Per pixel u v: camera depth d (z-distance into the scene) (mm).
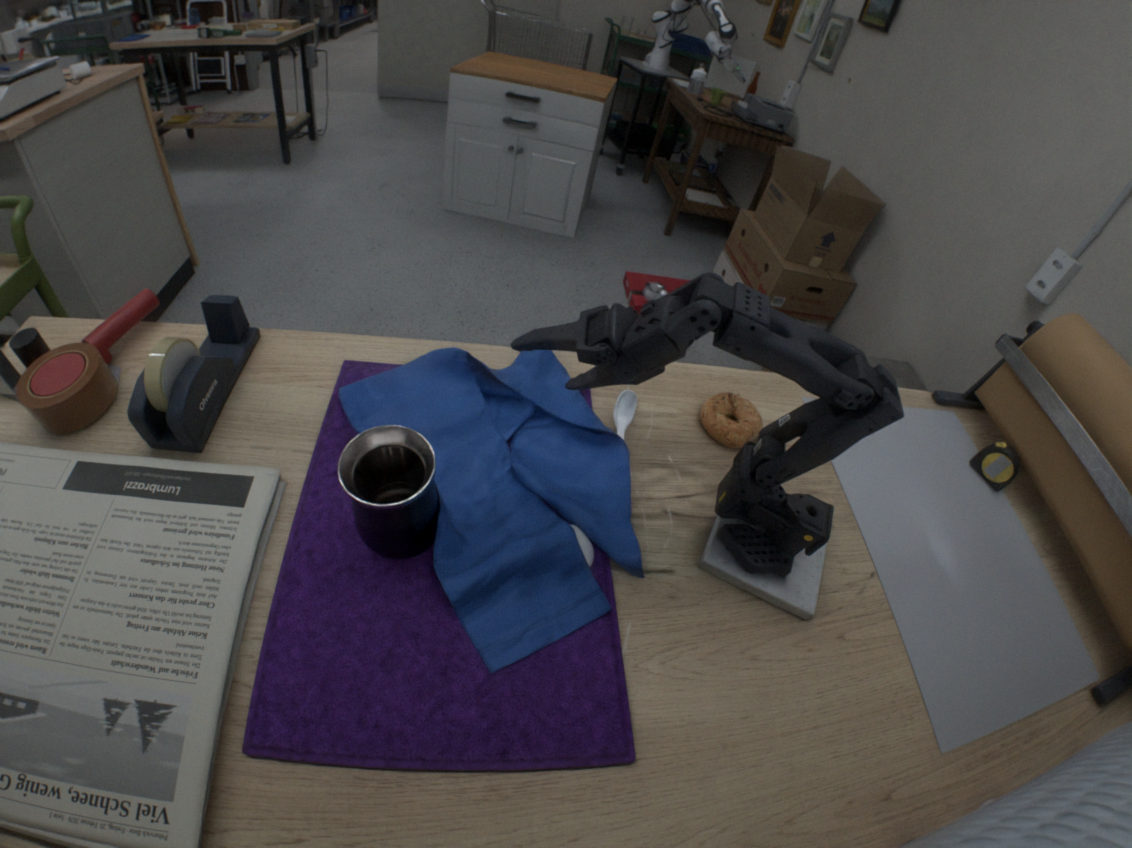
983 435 781
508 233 2493
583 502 500
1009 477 651
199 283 1773
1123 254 892
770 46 2650
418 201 2555
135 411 391
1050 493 604
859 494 611
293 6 4471
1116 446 506
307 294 1866
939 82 1450
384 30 3326
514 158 2284
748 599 479
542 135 2183
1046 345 626
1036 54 1055
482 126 2174
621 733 365
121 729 255
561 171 2311
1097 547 518
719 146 3165
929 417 771
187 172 2378
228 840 243
